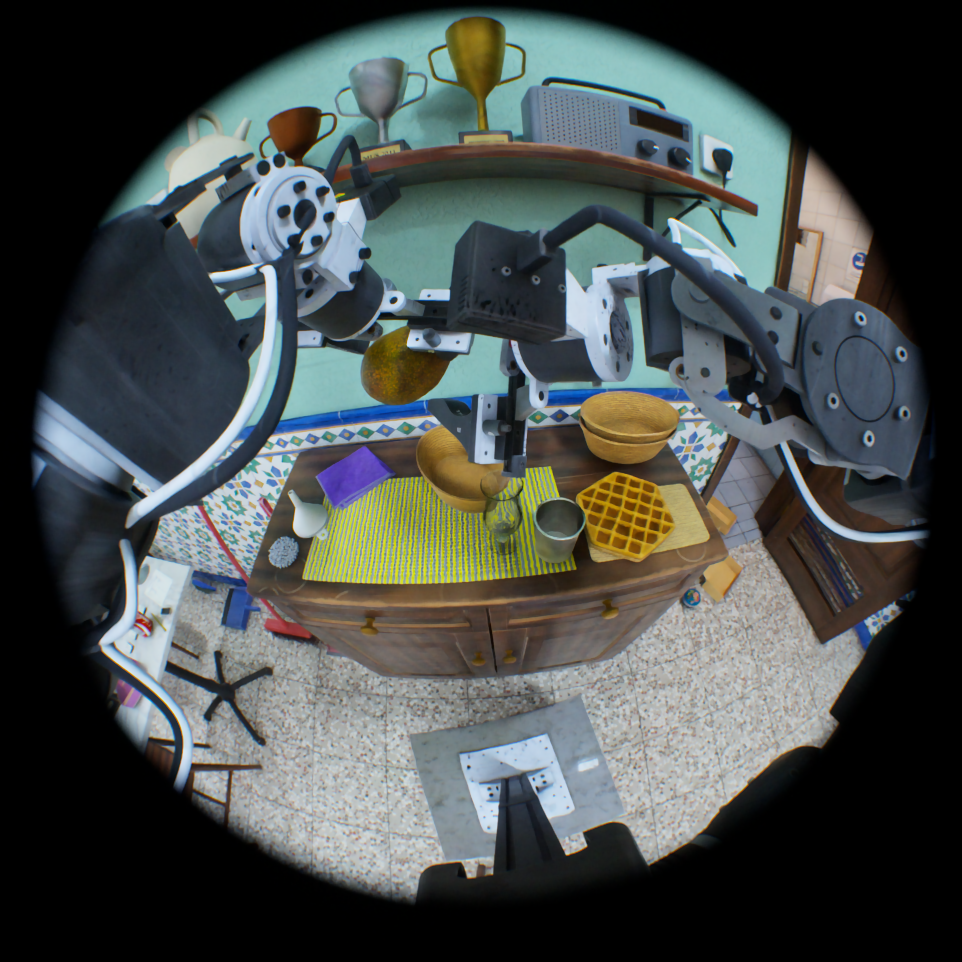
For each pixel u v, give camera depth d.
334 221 0.115
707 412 0.108
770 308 0.075
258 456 0.764
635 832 0.456
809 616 0.889
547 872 0.063
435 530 0.551
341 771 0.716
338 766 0.732
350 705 0.962
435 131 0.321
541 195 0.418
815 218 0.720
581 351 0.152
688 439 0.813
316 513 0.555
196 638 1.048
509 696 1.013
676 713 0.824
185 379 0.071
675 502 0.551
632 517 0.517
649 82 0.214
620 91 0.200
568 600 0.520
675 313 0.113
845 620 0.644
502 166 0.292
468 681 1.069
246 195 0.069
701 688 0.873
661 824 0.452
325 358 0.605
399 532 0.551
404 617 0.526
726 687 0.834
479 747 0.554
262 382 0.086
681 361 0.113
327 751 0.777
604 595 0.522
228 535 1.026
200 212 0.220
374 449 0.725
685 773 0.597
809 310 0.065
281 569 0.491
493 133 0.256
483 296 0.102
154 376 0.058
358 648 0.722
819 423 0.068
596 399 0.637
